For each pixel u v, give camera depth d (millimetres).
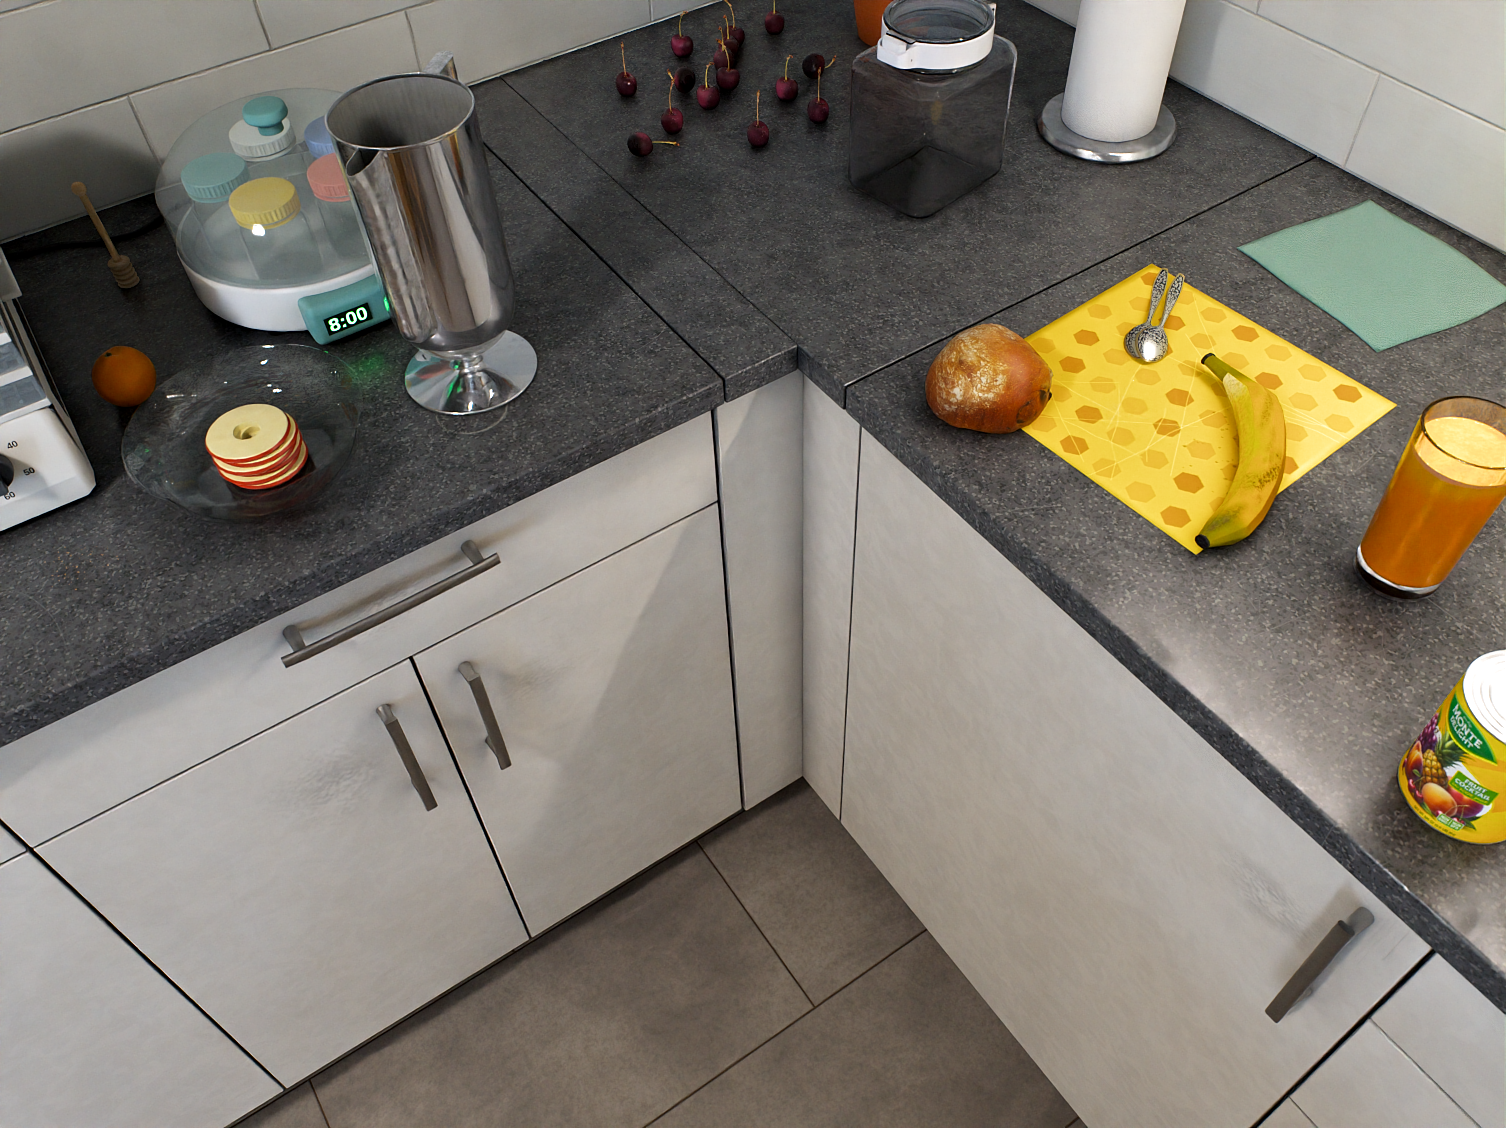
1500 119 1072
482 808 1306
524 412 1030
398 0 1291
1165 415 1000
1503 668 707
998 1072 1537
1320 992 882
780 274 1144
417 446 1007
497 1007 1613
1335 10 1156
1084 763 1022
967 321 1089
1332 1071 916
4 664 872
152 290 1161
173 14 1177
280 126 1061
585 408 1030
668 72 1391
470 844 1338
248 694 998
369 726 1112
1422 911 723
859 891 1703
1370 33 1137
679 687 1378
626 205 1228
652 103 1359
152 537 949
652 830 1565
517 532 1059
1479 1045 762
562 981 1633
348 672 1050
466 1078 1555
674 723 1423
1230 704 815
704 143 1300
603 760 1385
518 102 1371
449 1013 1610
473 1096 1540
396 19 1303
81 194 1089
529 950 1663
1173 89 1341
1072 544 913
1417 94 1125
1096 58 1197
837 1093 1527
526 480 990
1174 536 914
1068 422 999
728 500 1198
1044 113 1294
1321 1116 958
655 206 1225
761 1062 1555
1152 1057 1167
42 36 1126
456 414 1028
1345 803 764
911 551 1114
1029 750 1095
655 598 1240
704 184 1249
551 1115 1522
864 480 1129
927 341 1073
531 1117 1521
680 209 1220
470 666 1130
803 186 1240
